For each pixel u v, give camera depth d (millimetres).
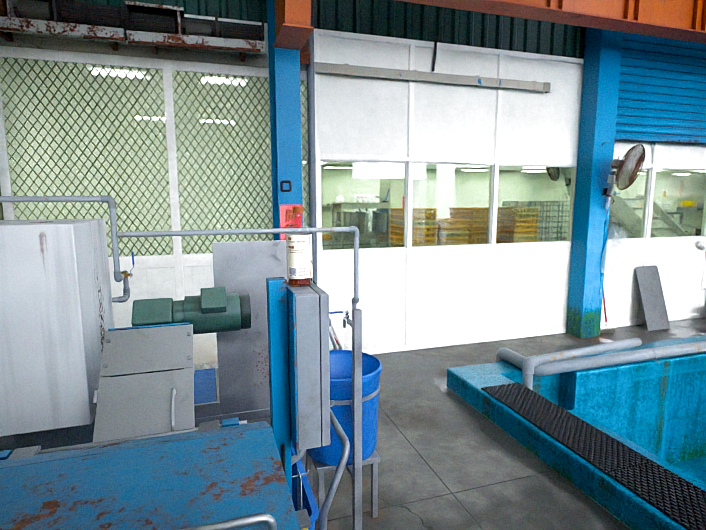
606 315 5885
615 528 2378
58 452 964
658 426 4462
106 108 3957
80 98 3889
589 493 2630
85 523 695
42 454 960
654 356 4317
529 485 2741
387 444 3209
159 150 4129
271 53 4182
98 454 885
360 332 2118
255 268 1925
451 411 3708
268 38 4156
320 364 1179
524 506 2552
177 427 1373
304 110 4473
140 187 4122
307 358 1162
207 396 2124
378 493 2671
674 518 2178
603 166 5404
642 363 4288
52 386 1461
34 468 840
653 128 5687
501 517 2465
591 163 5369
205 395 2135
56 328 1442
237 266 1901
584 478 2660
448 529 2376
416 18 4809
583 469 2664
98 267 1713
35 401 1452
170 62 4040
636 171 5132
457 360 4894
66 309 1444
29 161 3838
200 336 4453
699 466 4540
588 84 5372
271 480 801
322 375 1181
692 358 4476
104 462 858
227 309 1686
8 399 1428
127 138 4038
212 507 730
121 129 4014
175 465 847
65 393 1476
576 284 5692
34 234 1389
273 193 4359
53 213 3943
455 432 3372
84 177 3971
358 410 2170
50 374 1455
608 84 5266
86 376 1490
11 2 3349
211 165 4281
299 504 1329
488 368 4171
